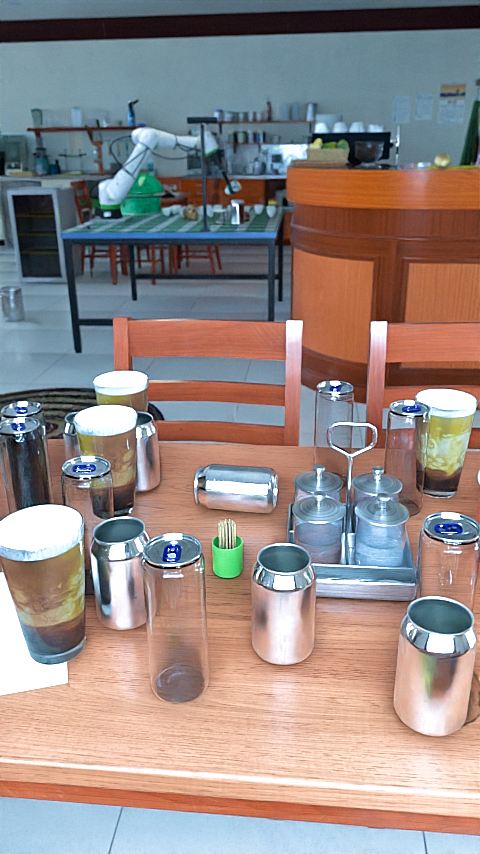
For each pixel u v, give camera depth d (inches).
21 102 352.90
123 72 342.86
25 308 223.81
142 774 23.65
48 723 25.55
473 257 124.69
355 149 171.06
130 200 198.31
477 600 31.98
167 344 59.53
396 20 321.98
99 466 31.69
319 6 312.57
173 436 61.24
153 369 162.10
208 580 33.72
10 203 253.28
